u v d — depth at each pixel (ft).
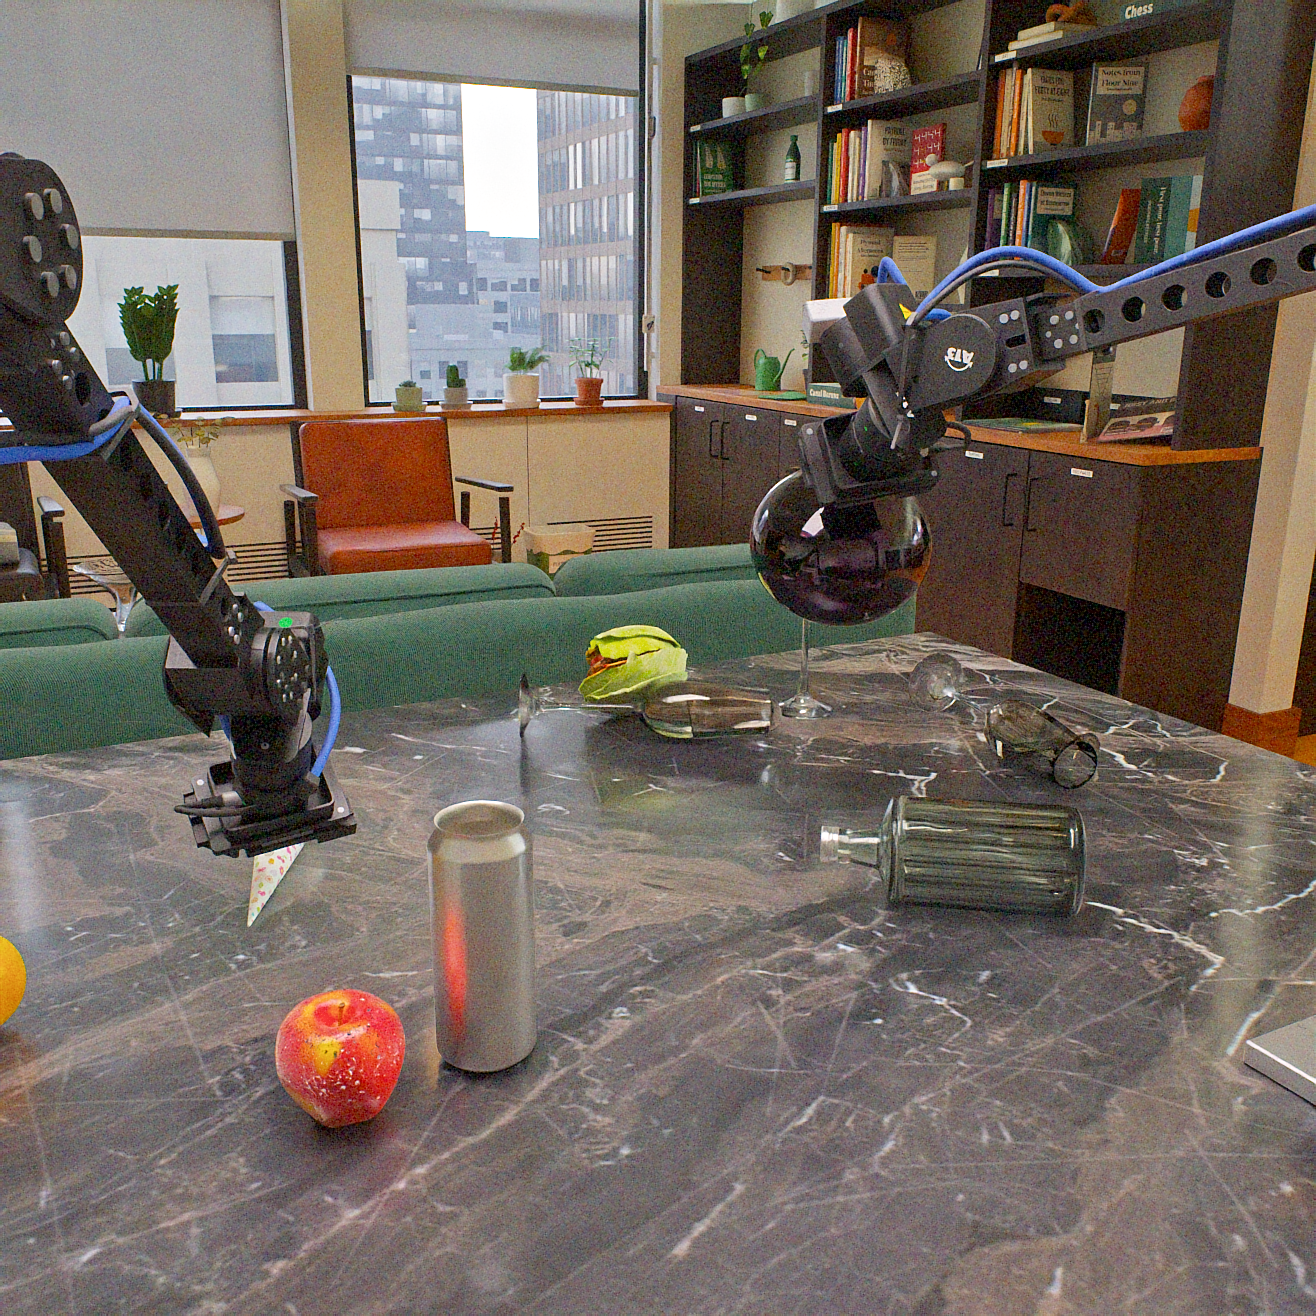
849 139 14.106
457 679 5.612
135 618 5.221
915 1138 2.476
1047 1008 2.937
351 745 4.639
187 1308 2.047
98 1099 2.579
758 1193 2.320
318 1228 2.225
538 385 16.906
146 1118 2.520
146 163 14.826
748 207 17.744
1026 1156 2.426
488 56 16.159
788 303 17.082
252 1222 2.239
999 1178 2.364
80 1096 2.589
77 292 1.732
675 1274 2.125
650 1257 2.163
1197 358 10.104
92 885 3.519
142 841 3.806
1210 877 3.615
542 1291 2.087
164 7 14.503
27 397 1.857
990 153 12.047
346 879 3.566
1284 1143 2.469
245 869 3.624
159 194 14.966
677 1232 2.221
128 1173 2.362
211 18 14.732
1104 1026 2.865
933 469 3.438
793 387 17.207
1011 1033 2.835
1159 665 10.816
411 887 3.520
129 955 3.145
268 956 3.145
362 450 14.954
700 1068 2.698
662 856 3.728
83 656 4.980
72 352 1.881
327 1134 2.476
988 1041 2.804
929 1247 2.190
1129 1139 2.477
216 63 14.872
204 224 15.253
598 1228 2.230
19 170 1.573
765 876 3.603
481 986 2.588
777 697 5.238
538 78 16.496
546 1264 2.146
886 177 13.826
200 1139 2.459
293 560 14.812
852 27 14.168
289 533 14.956
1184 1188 2.341
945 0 13.326
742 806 4.102
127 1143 2.446
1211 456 10.429
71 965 3.096
